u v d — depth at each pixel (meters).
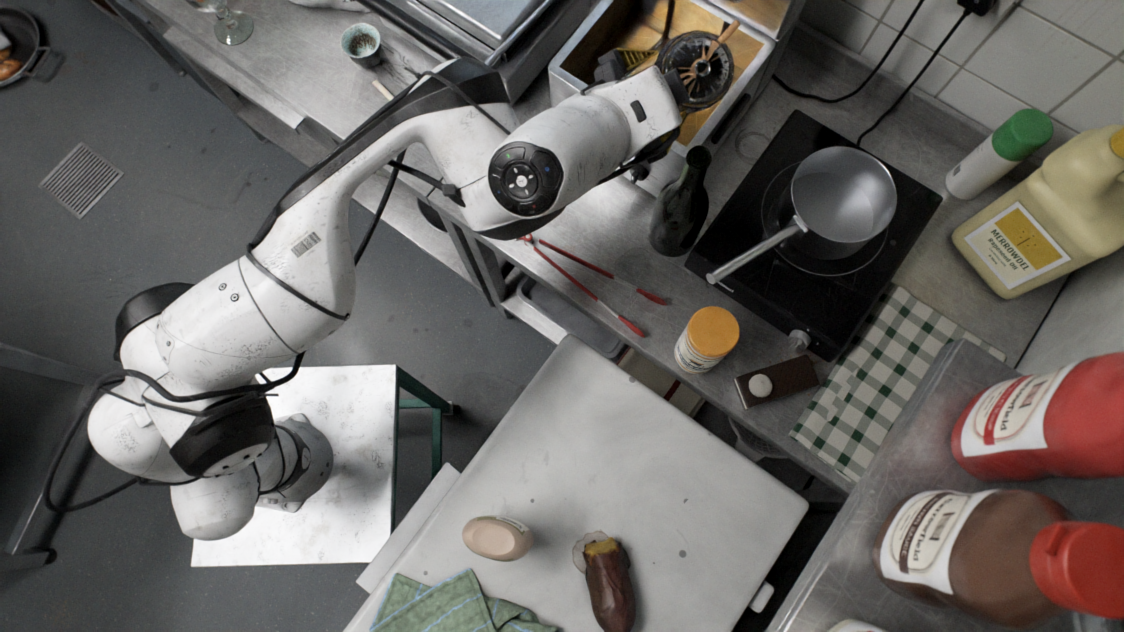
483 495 1.178
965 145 1.251
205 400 0.702
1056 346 1.094
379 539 1.325
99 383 0.741
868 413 1.141
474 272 1.795
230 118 2.335
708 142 1.106
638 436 1.196
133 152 2.312
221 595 1.953
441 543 1.160
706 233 1.170
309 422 1.383
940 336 1.171
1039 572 0.321
